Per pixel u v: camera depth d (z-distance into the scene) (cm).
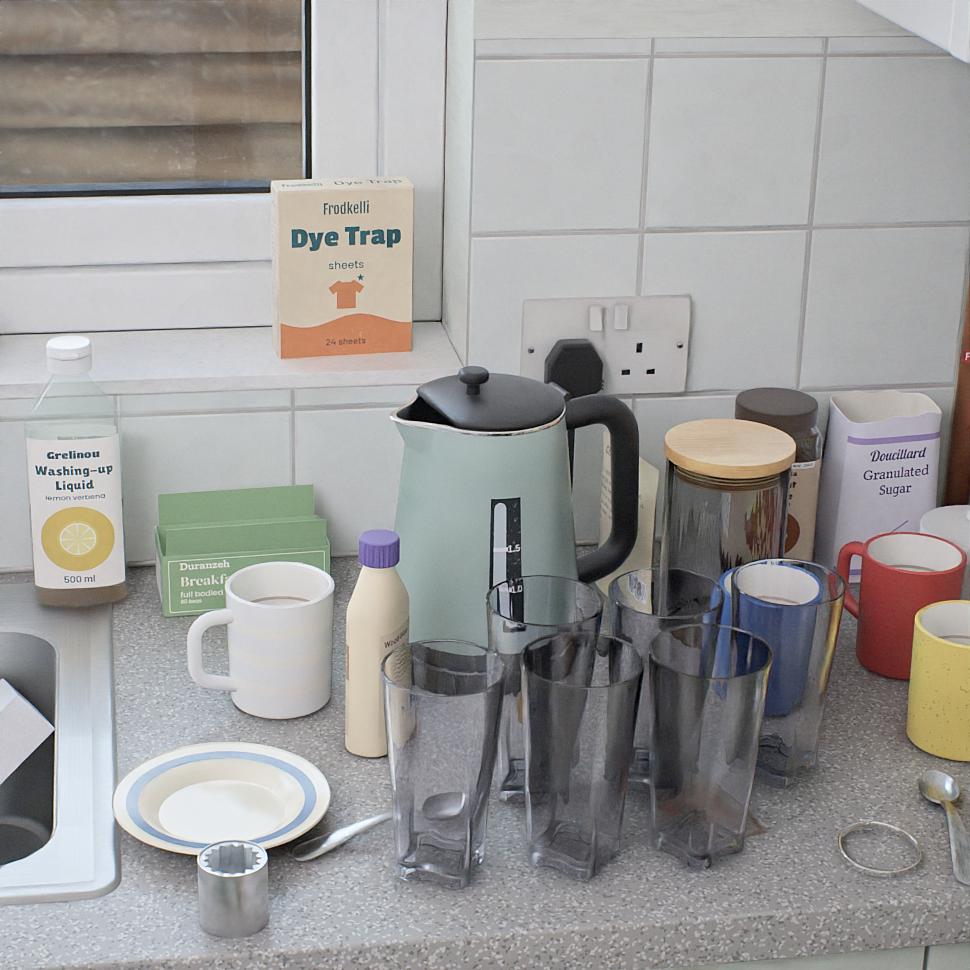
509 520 162.1
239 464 185.2
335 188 182.5
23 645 175.1
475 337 184.5
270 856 144.5
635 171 181.3
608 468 181.4
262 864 135.3
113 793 147.4
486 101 176.9
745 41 178.7
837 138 183.3
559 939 137.6
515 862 144.5
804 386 191.6
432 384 166.9
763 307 188.1
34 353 186.8
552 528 164.5
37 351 187.4
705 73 179.2
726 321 188.0
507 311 184.1
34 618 176.5
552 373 183.8
